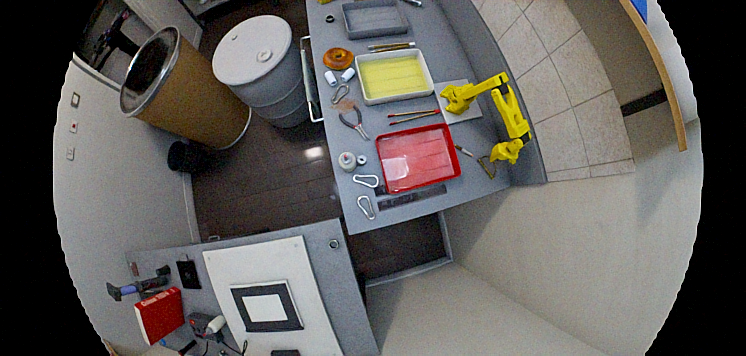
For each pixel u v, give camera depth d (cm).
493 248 84.3
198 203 134.9
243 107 136.9
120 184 62.6
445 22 71.7
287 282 60.4
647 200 17.9
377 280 135.9
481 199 89.2
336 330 61.8
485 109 67.3
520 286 65.4
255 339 55.8
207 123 104.9
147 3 61.9
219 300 56.6
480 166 64.1
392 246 145.4
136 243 66.3
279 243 62.7
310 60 159.5
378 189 60.2
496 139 66.1
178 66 65.5
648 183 17.7
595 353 21.0
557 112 40.3
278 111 116.2
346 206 58.8
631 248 21.2
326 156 150.0
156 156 99.4
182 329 52.4
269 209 141.0
